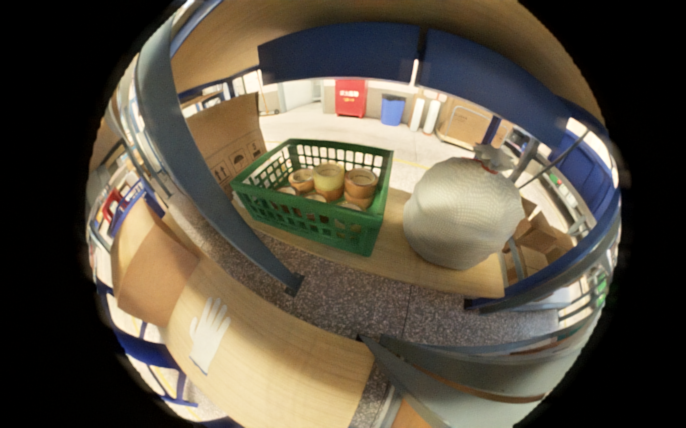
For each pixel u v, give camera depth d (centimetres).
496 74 13.1
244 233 20.2
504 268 38.9
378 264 36.2
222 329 20.8
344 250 38.6
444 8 6.9
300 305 42.7
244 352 18.9
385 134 150.3
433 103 134.1
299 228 36.3
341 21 18.8
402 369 9.3
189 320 19.1
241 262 50.3
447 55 15.2
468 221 22.0
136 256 10.5
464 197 21.5
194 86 39.7
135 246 11.1
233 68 43.1
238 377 14.3
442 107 154.7
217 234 57.7
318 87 314.5
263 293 43.7
